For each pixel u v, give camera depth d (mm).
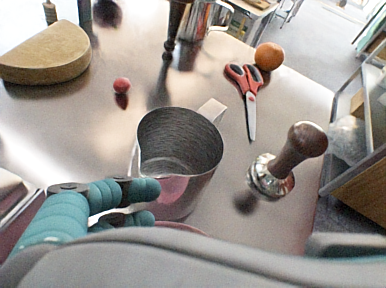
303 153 220
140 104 309
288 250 232
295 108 418
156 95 330
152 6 534
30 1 397
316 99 466
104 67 338
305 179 306
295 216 262
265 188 264
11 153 215
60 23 326
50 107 263
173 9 354
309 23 4109
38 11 384
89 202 81
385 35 3393
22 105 254
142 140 216
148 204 192
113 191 91
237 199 255
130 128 277
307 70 2660
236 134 325
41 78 271
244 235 230
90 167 229
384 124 1338
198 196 195
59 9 408
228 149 301
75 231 53
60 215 56
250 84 408
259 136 337
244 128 338
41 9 391
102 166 234
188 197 183
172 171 253
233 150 303
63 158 227
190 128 223
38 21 366
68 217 57
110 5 476
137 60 373
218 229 226
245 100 387
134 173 181
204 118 205
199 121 211
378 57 3463
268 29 3218
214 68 427
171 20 368
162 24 487
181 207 194
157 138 233
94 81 312
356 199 1261
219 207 242
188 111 207
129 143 262
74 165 226
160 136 232
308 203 281
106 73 330
